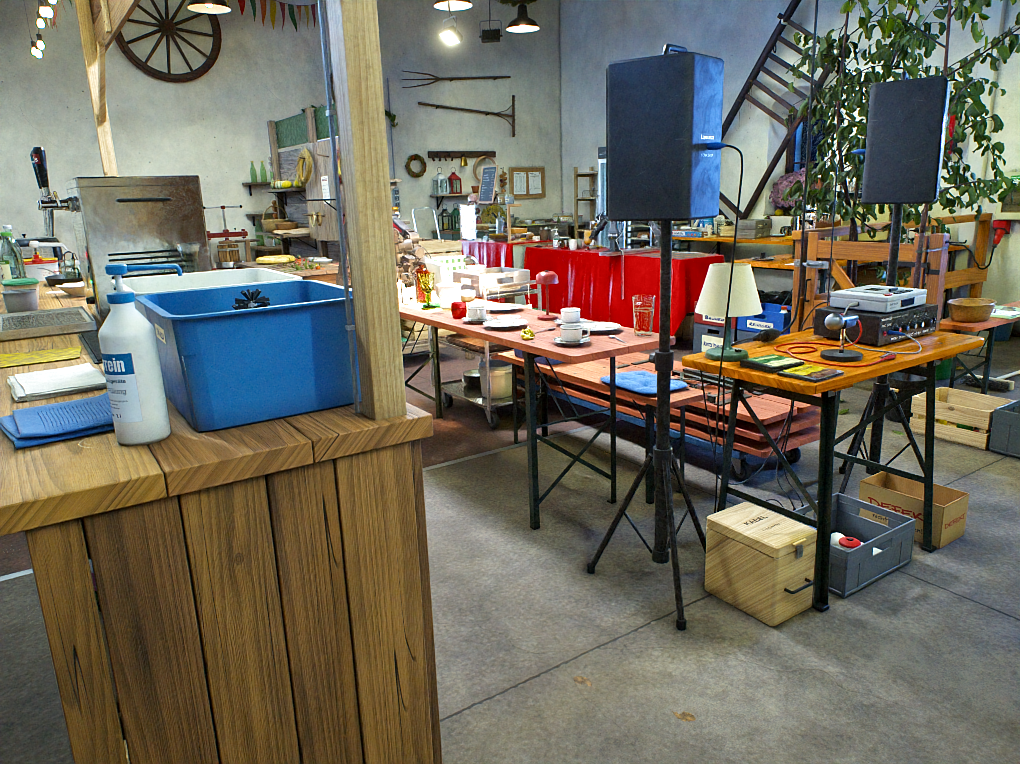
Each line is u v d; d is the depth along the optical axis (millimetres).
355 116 1146
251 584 1176
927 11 6345
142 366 1155
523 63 10090
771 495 3220
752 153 8019
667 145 2041
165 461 1101
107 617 1064
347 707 1320
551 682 2049
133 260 2269
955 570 2561
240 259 8495
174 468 1071
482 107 9858
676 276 5820
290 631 1230
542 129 10446
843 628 2251
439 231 9592
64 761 1823
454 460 3764
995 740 1789
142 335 1149
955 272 5910
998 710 1888
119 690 1092
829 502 2295
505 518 3082
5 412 1394
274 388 1270
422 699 1409
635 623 2312
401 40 9083
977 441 3677
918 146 2701
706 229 8016
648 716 1906
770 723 1868
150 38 7598
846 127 4224
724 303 2299
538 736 1849
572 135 10437
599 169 9118
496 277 4107
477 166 9980
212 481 1100
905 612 2324
